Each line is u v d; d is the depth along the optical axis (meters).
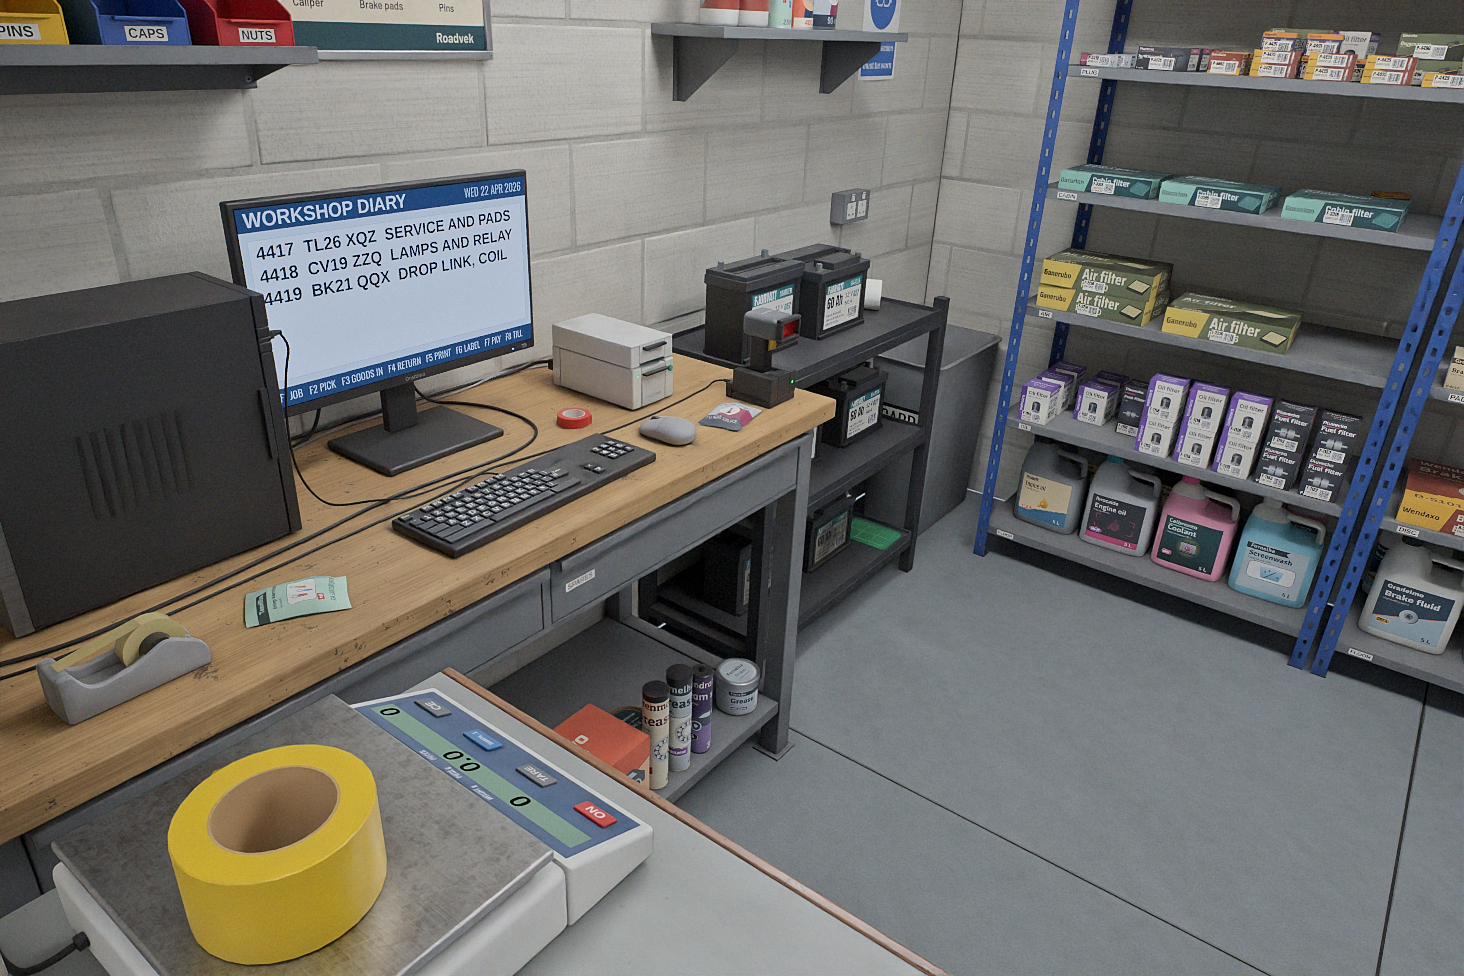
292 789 0.674
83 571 1.170
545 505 1.473
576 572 1.529
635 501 1.545
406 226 1.549
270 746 0.784
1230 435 2.673
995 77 3.183
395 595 1.259
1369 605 2.684
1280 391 2.964
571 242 2.097
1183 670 2.715
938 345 2.813
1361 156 2.658
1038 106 3.130
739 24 2.110
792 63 2.535
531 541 1.402
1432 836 2.180
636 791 0.883
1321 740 2.466
